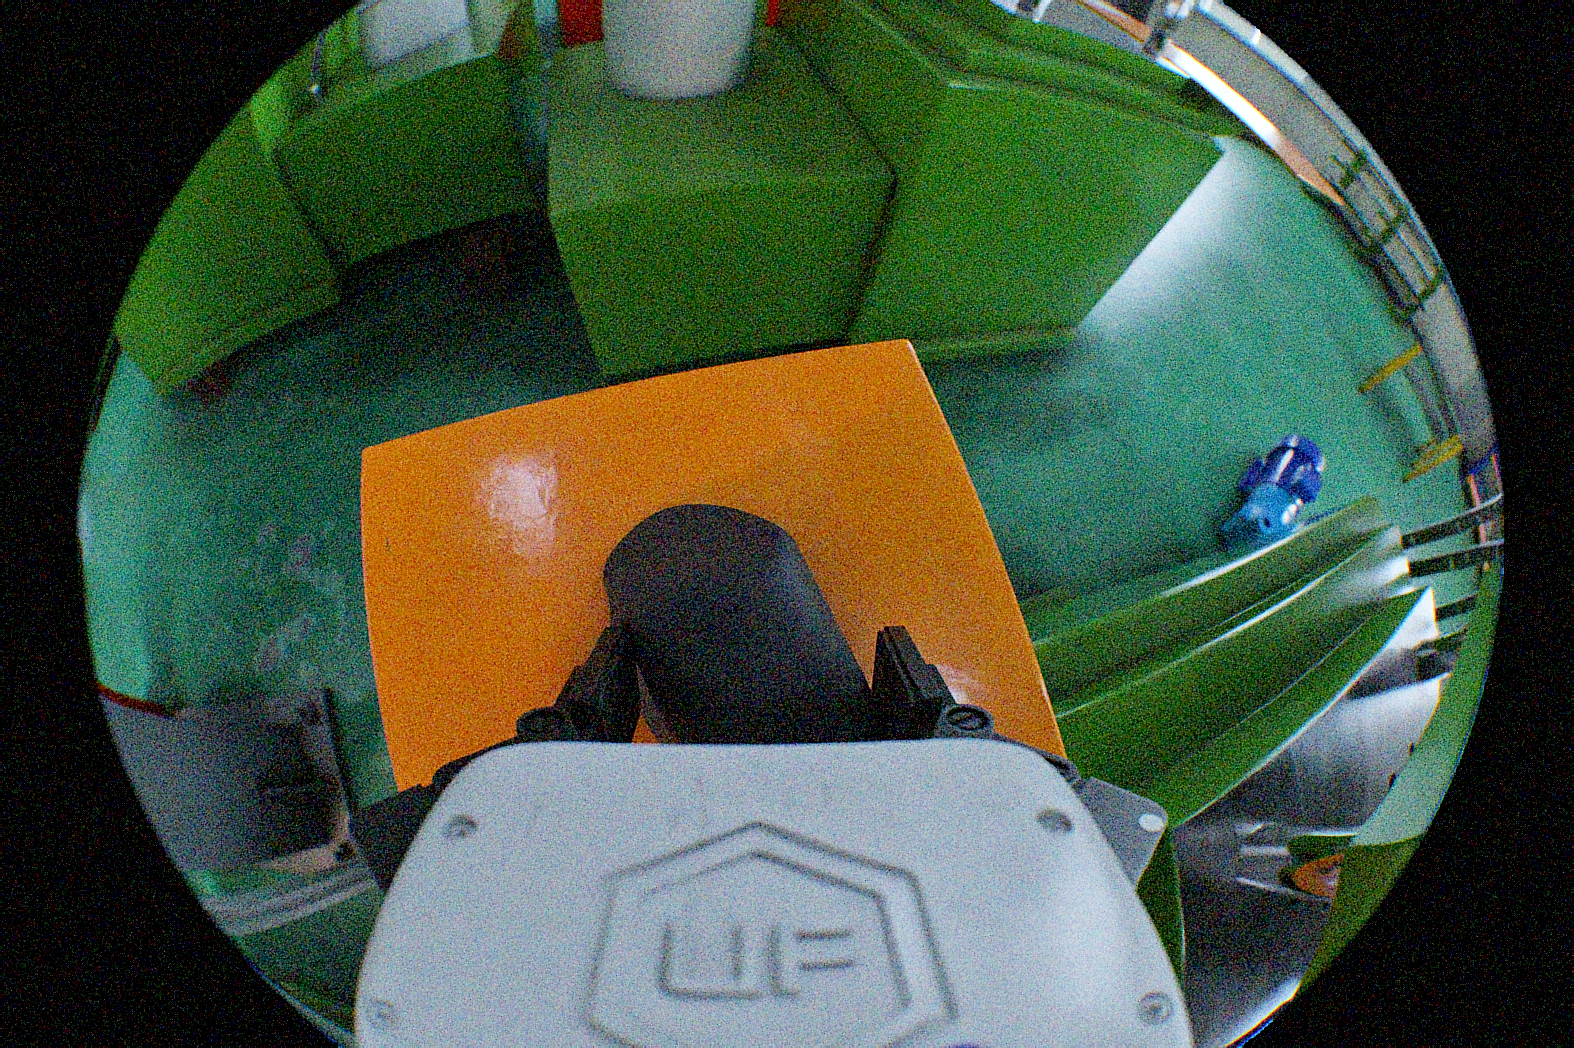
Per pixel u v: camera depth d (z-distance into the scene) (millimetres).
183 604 823
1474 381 1342
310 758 775
